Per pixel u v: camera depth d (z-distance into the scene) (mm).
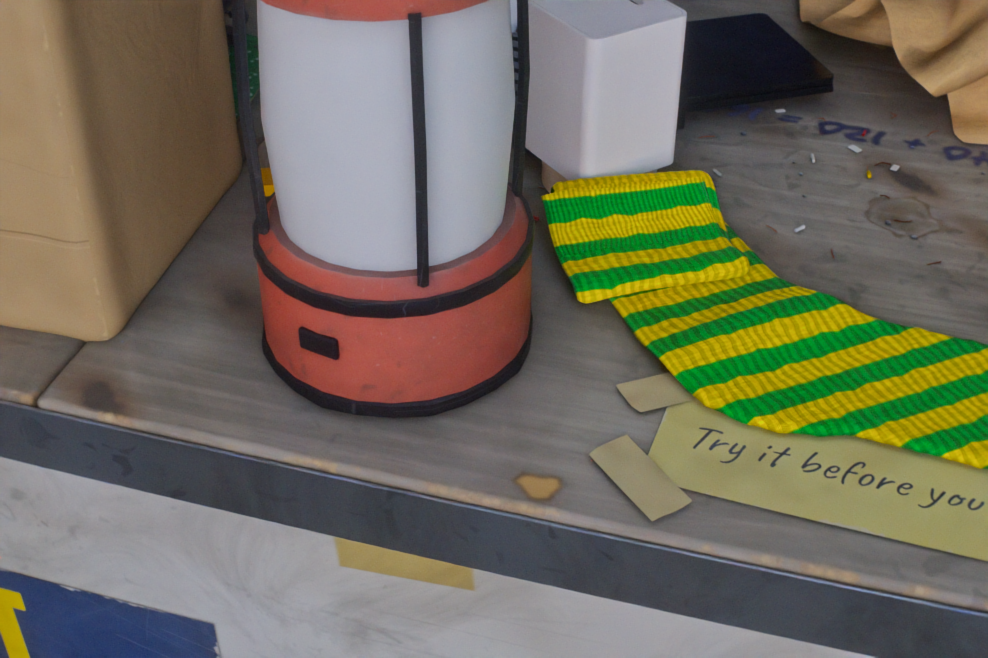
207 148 573
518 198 491
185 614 589
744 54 672
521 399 486
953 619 411
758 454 460
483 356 473
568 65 549
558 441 468
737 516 438
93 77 468
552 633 521
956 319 522
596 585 450
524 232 476
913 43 630
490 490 448
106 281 500
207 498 485
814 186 602
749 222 578
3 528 594
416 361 461
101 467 494
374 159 419
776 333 503
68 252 488
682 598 442
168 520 553
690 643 501
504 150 449
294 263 456
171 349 510
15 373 498
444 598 529
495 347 475
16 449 504
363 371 463
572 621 514
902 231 573
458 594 525
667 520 437
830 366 493
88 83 464
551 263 554
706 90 640
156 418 478
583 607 507
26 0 427
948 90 613
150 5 501
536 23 559
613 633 511
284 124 427
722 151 627
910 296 535
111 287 504
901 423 467
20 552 601
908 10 634
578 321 523
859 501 441
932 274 547
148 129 515
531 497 445
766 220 580
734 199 593
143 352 508
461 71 412
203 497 486
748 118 653
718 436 468
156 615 595
